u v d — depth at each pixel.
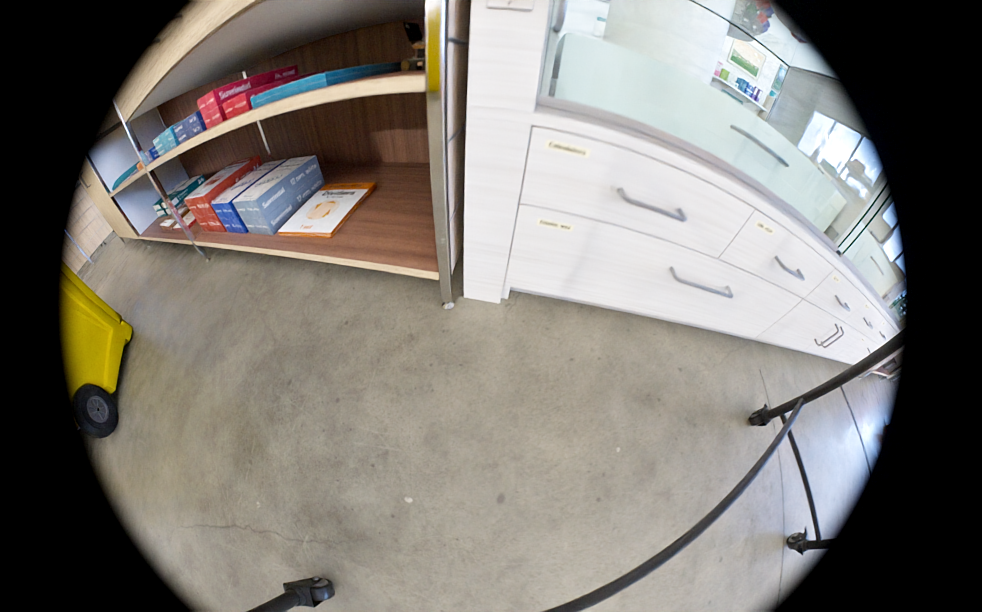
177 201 0.762
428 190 0.781
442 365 0.560
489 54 0.235
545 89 0.294
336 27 0.404
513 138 0.335
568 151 0.333
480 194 0.427
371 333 0.595
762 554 0.205
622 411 0.506
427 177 0.844
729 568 0.219
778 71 1.542
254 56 0.385
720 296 0.476
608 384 0.548
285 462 0.381
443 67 0.228
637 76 0.261
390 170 0.884
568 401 0.522
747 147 0.267
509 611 0.249
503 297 0.683
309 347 0.554
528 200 0.420
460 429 0.476
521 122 0.312
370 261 0.565
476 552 0.327
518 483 0.414
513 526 0.362
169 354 0.456
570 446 0.461
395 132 0.834
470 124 0.326
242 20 0.134
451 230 0.494
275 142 0.859
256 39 0.251
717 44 0.625
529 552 0.328
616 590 0.154
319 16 0.269
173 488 0.240
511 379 0.549
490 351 0.589
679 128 0.304
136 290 0.588
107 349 0.293
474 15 0.191
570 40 0.245
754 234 0.323
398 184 0.806
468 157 0.373
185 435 0.338
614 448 0.455
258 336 0.553
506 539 0.345
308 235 0.613
